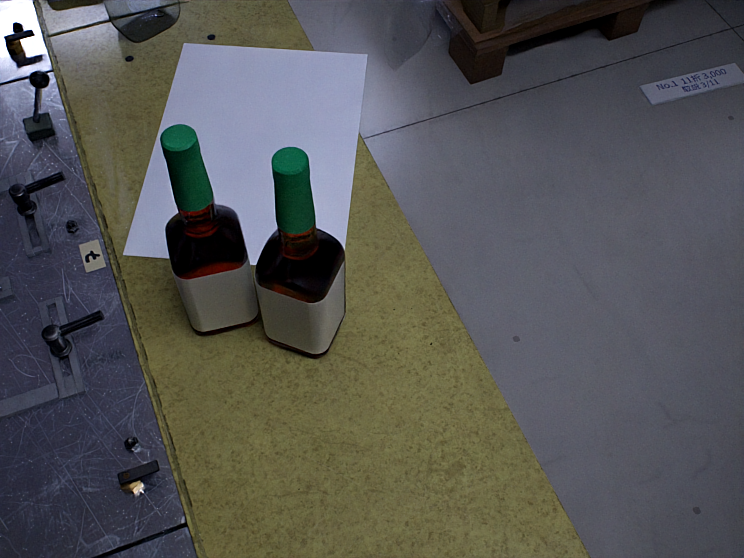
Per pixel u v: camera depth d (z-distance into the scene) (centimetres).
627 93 220.7
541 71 225.1
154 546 75.0
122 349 85.7
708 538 158.1
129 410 82.1
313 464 85.3
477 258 192.6
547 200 201.6
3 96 105.0
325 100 112.5
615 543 157.7
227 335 93.4
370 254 99.2
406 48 230.1
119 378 83.9
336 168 106.1
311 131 109.5
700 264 191.5
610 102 218.9
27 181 96.8
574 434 169.4
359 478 84.5
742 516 160.4
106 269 91.0
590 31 233.6
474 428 87.3
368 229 101.2
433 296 96.0
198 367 91.2
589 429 170.0
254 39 119.2
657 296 186.9
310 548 80.7
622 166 207.2
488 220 198.4
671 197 202.0
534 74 224.5
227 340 93.0
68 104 108.6
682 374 176.6
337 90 113.5
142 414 81.8
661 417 171.3
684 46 230.2
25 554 74.6
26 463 79.2
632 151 209.9
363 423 87.7
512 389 174.8
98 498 77.4
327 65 116.1
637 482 164.0
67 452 79.8
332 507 82.9
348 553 80.5
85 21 121.3
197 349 92.4
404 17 236.9
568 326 182.9
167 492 77.6
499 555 80.3
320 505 83.0
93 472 78.7
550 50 229.5
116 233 100.9
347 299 95.8
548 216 199.0
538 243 194.8
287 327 87.1
